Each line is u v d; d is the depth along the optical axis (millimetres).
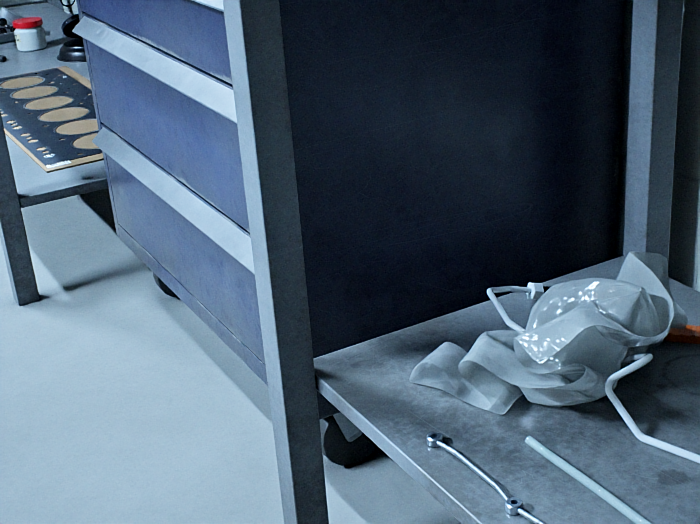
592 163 1395
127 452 1497
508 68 1277
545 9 1275
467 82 1255
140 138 1618
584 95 1349
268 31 977
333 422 1387
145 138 1595
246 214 1302
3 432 1567
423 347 1177
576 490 928
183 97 1394
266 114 1004
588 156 1387
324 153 1192
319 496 1193
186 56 1343
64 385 1680
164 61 1408
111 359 1746
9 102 2476
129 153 1670
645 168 1281
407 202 1270
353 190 1227
